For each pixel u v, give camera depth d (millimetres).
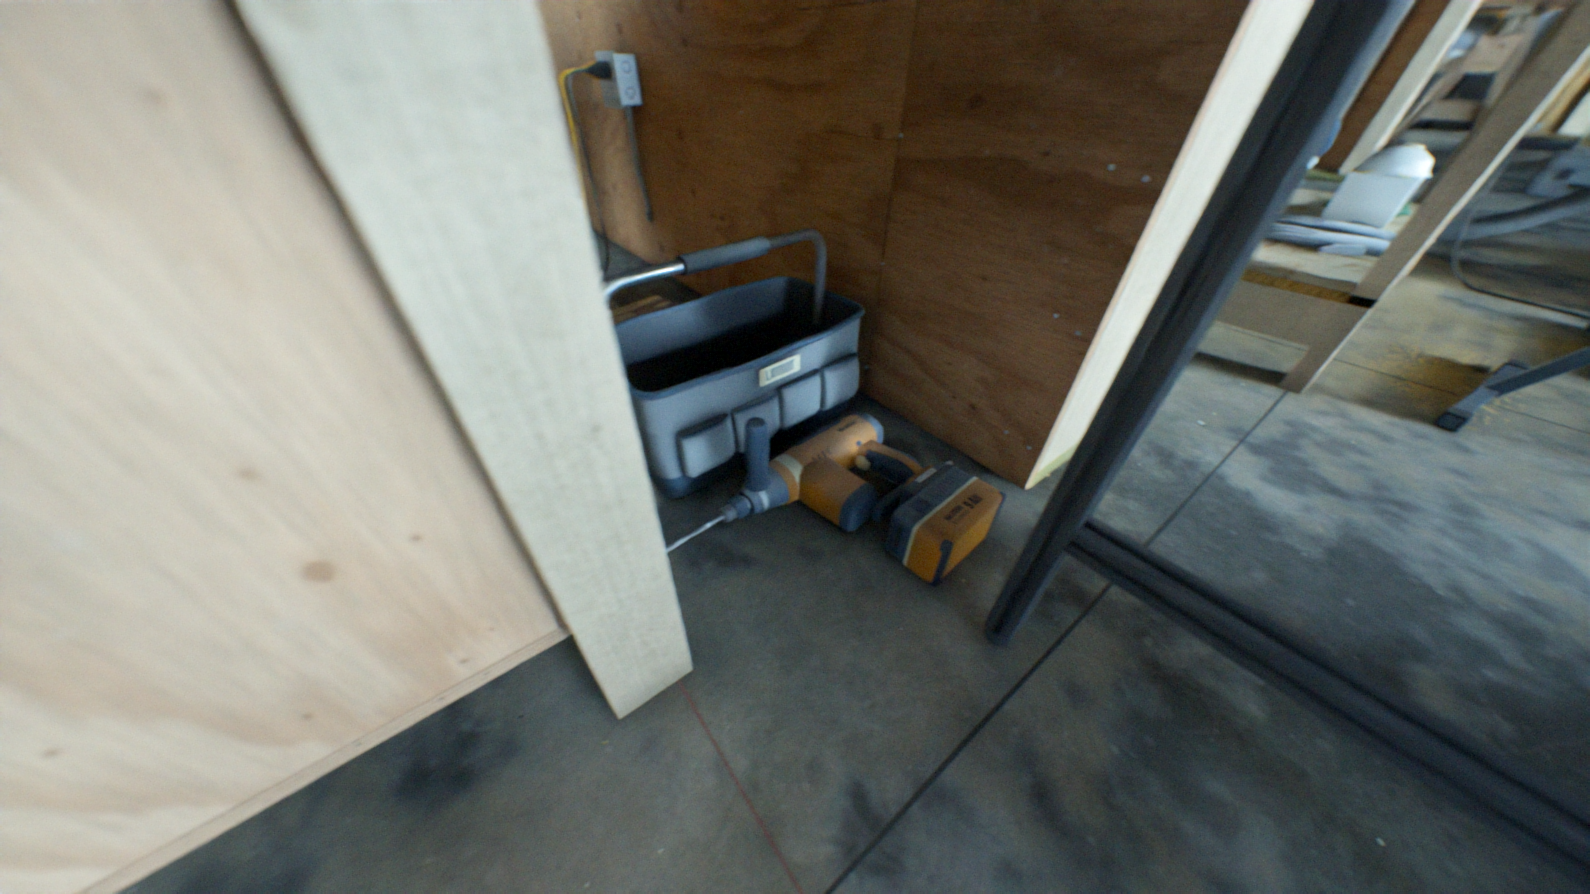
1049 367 632
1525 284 1419
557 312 248
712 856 409
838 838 418
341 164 175
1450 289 1392
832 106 750
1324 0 213
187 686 268
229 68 173
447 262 209
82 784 261
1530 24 2818
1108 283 540
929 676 527
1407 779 450
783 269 1011
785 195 917
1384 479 769
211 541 241
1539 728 483
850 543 673
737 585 621
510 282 228
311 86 162
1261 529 689
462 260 212
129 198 174
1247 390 976
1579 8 615
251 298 206
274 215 197
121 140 167
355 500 271
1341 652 546
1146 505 727
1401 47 2366
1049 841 416
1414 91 2312
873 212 765
